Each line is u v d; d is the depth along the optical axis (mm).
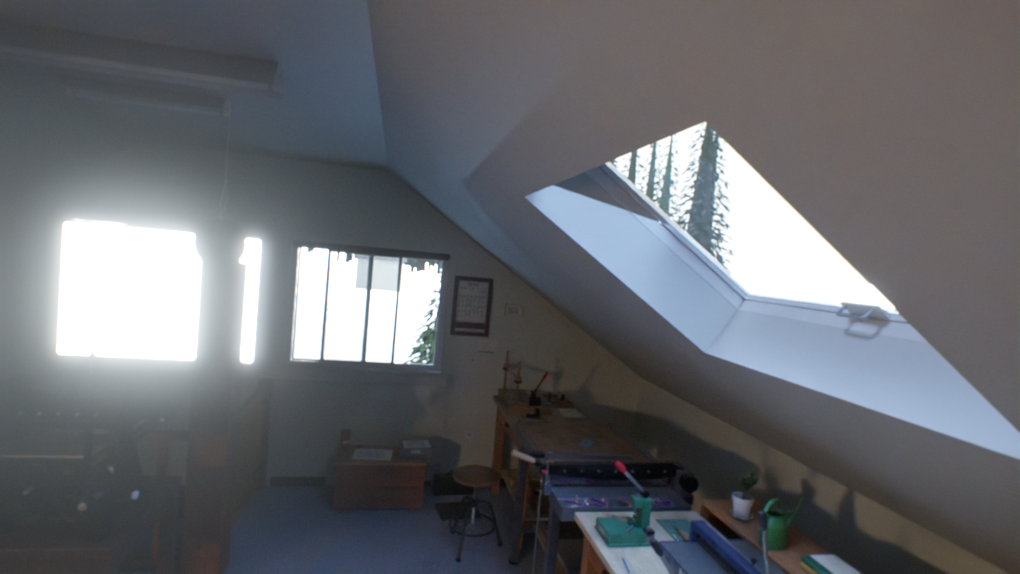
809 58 586
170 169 3975
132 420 2202
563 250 2343
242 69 1841
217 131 3281
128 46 1776
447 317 4468
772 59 622
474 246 4474
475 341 4530
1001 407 951
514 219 2490
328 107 2450
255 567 3199
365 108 2407
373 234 4302
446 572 3325
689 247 2134
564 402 4467
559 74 1000
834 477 2616
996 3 420
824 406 1690
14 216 3795
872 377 1476
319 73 1967
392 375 4395
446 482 4367
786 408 2059
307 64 1879
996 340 793
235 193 4076
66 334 3927
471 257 4475
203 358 2946
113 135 3614
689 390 3427
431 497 4322
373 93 2160
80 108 2974
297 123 2847
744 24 606
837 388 1546
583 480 2736
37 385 3894
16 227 3802
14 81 2503
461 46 1195
